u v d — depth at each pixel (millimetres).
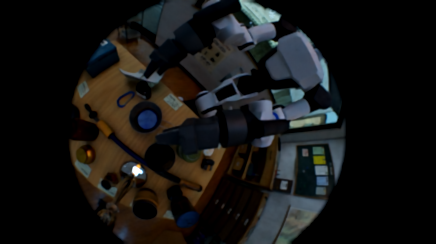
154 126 260
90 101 96
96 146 116
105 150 139
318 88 112
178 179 267
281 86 251
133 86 212
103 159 129
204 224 853
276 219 464
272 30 111
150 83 255
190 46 115
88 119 96
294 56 118
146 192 177
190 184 288
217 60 774
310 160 592
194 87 1229
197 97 538
